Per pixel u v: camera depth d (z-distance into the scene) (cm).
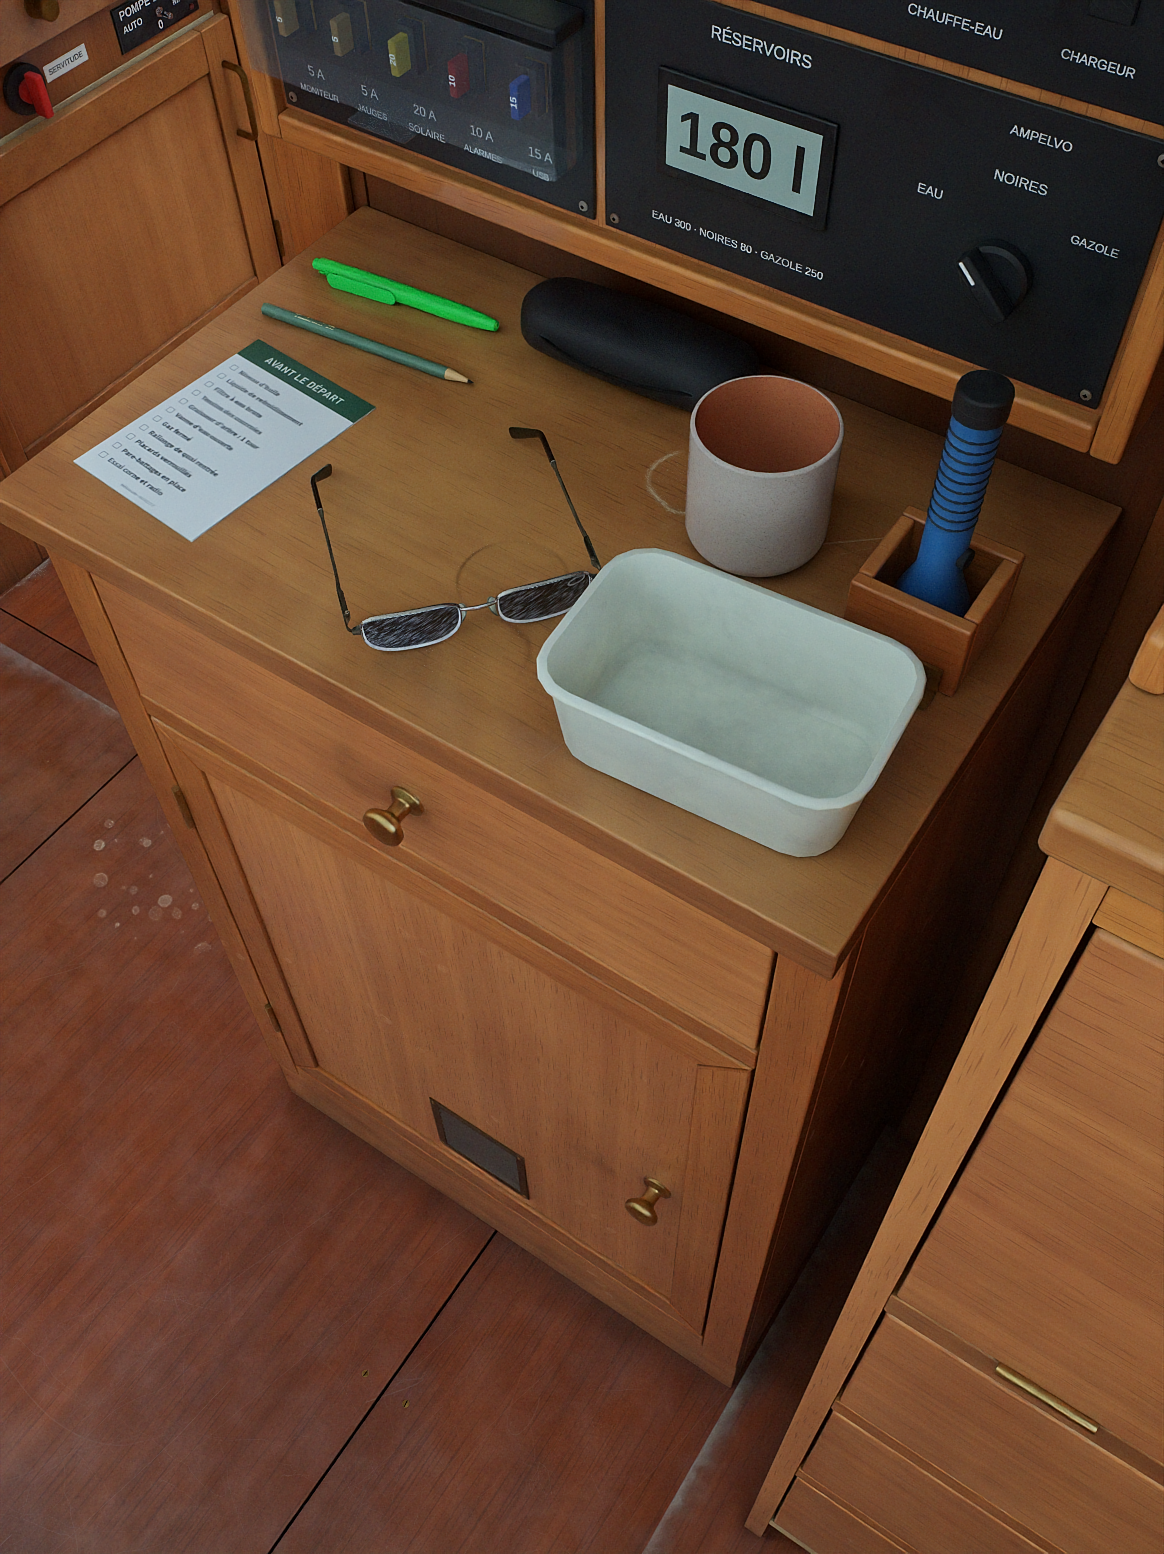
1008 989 45.9
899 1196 61.8
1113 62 58.5
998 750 83.7
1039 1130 50.9
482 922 91.6
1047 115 61.5
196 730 96.7
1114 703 39.5
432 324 92.6
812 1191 114.7
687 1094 93.1
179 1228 148.7
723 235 75.6
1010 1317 63.9
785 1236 112.0
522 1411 138.0
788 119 68.4
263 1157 153.2
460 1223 148.8
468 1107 123.3
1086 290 66.1
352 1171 152.2
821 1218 139.8
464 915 92.5
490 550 80.6
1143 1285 54.6
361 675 75.3
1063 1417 68.7
